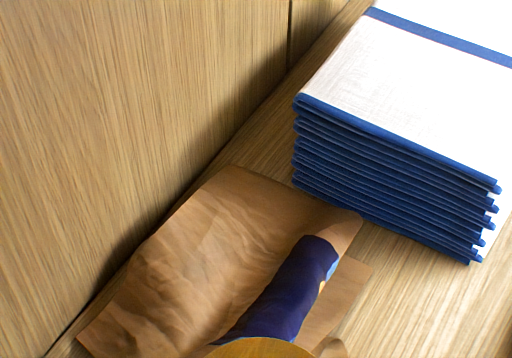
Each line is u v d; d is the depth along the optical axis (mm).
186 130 636
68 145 500
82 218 552
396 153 589
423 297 613
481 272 627
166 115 596
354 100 602
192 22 570
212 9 588
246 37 659
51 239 529
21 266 511
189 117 630
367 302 611
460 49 636
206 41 601
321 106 600
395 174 603
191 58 592
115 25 489
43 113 463
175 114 607
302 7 737
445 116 590
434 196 599
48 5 427
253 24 661
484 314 604
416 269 629
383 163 600
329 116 600
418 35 649
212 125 675
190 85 609
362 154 605
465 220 601
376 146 594
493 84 610
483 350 585
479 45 639
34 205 495
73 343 590
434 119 588
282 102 744
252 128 724
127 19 497
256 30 671
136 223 628
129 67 523
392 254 638
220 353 389
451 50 636
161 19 532
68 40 455
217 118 677
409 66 624
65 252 552
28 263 517
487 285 620
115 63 507
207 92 639
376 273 627
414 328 597
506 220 658
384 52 634
